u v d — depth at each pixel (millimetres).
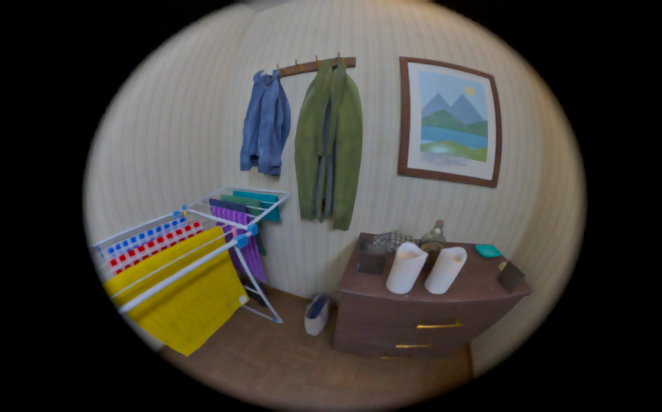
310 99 474
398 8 283
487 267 420
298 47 542
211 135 763
